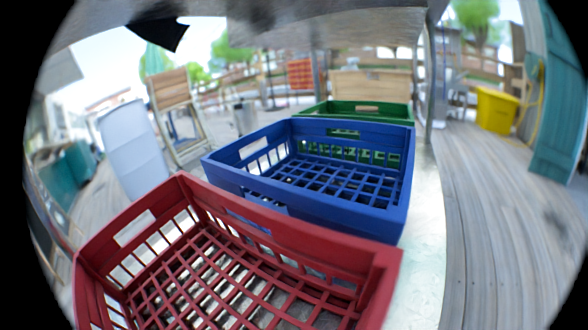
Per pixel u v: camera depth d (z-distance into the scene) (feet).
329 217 0.669
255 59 10.039
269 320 0.647
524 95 2.992
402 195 0.609
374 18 0.953
